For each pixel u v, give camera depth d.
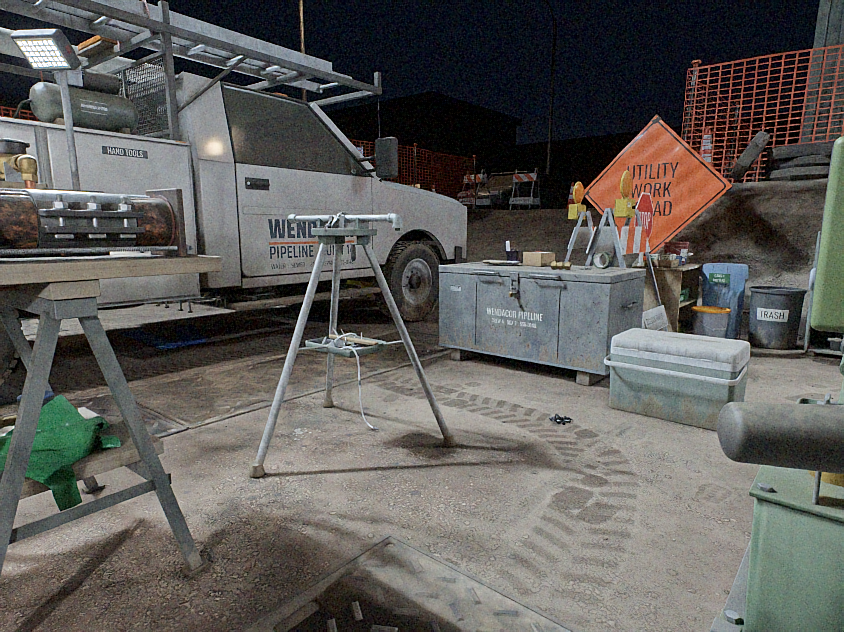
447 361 3.766
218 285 3.632
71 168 1.822
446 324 3.785
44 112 2.911
